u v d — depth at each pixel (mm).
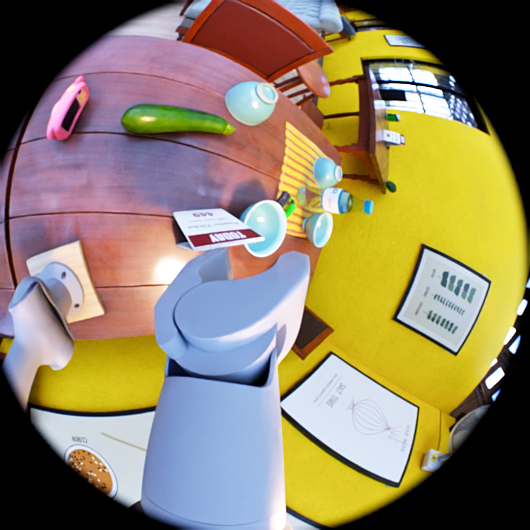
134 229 210
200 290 86
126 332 247
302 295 100
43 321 51
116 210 178
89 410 183
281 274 96
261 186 339
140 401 393
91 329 187
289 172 372
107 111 85
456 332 339
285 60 218
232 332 61
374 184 847
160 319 66
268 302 75
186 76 126
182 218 225
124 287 226
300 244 520
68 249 125
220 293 83
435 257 535
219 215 263
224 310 72
